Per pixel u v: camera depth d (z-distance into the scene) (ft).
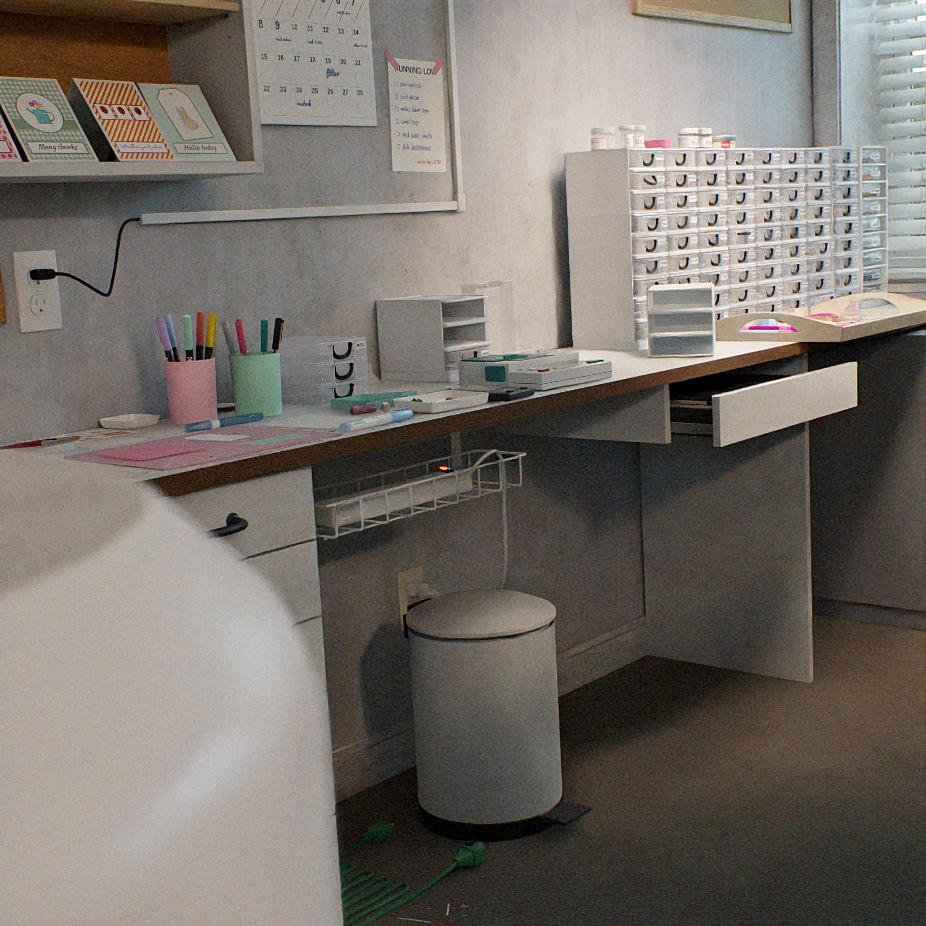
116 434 6.926
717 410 8.430
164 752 0.283
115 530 0.343
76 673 0.282
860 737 9.231
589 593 10.599
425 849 7.935
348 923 7.107
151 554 0.341
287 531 6.273
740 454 10.384
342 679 8.670
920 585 11.340
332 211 8.323
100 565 0.315
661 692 10.289
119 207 7.247
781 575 10.326
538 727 8.006
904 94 12.998
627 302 9.671
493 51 9.397
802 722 9.550
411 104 8.828
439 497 7.728
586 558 10.543
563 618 10.368
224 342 7.817
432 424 6.868
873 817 8.036
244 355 7.233
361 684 8.799
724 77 11.615
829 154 11.658
